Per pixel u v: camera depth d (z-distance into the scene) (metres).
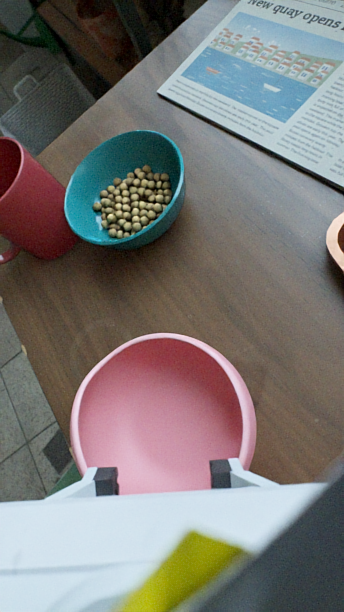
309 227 0.301
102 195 0.368
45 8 1.451
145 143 0.345
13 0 1.712
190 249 0.337
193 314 0.316
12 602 0.092
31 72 1.819
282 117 0.337
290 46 0.359
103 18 1.055
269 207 0.320
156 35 0.827
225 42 0.393
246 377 0.284
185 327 0.315
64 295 0.375
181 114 0.391
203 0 0.989
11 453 1.191
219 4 0.421
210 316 0.310
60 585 0.097
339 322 0.271
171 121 0.393
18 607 0.091
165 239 0.350
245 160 0.344
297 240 0.302
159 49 0.435
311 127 0.323
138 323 0.333
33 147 1.522
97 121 0.437
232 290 0.309
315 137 0.318
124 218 0.350
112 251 0.369
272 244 0.309
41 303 0.383
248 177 0.337
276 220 0.314
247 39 0.382
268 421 0.268
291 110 0.336
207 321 0.309
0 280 0.416
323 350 0.269
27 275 0.403
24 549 0.109
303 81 0.341
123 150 0.357
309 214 0.305
